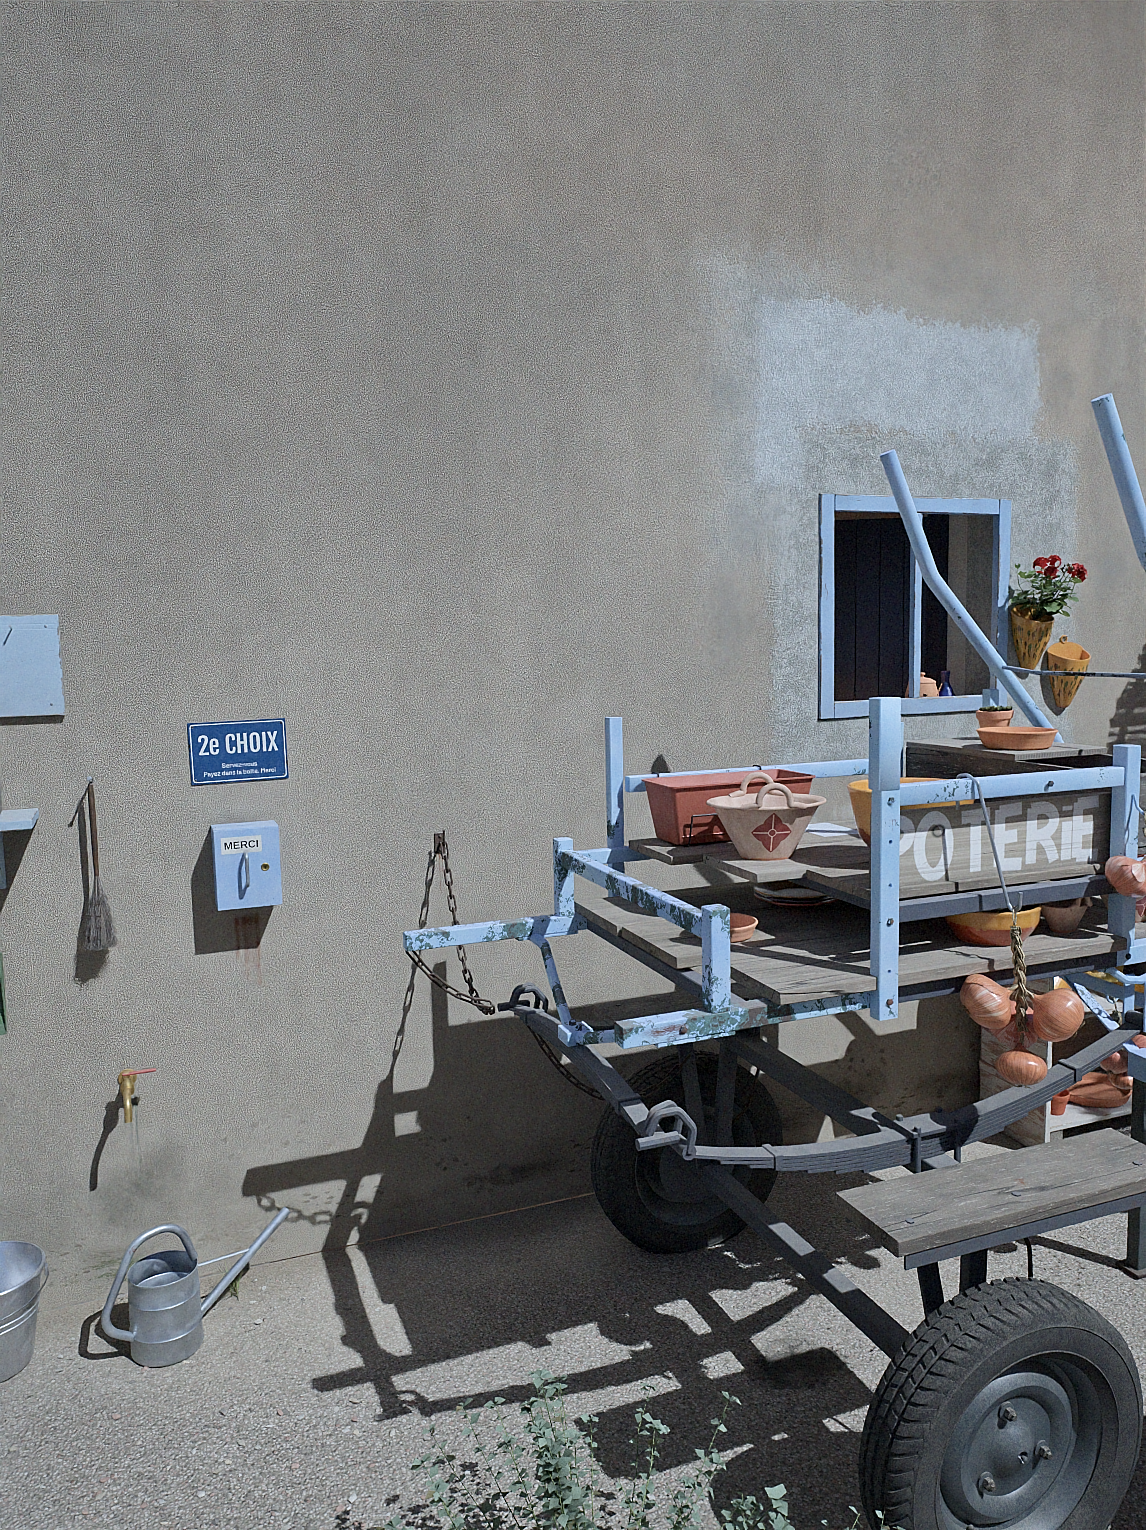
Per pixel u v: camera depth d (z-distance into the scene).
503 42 3.187
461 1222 3.485
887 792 2.131
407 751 3.283
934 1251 1.972
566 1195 3.613
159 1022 3.100
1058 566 3.888
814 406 3.668
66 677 2.932
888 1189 2.114
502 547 3.329
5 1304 2.727
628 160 3.356
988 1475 2.092
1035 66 3.857
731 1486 2.383
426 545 3.245
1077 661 4.060
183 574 3.012
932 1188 2.114
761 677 3.693
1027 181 3.891
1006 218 3.874
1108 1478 2.146
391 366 3.160
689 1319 2.966
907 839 2.269
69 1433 2.587
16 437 2.837
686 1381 2.721
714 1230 3.316
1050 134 3.907
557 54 3.247
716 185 3.468
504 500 3.317
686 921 2.160
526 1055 3.515
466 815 3.367
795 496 3.675
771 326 3.583
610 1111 3.237
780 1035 3.856
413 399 3.191
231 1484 2.419
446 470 3.245
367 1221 3.376
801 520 3.692
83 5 2.799
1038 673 3.051
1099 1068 4.309
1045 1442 2.139
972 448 3.914
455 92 3.152
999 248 3.875
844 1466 2.435
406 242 3.142
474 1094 3.463
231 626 3.070
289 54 2.984
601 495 3.427
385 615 3.221
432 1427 2.121
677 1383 2.715
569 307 3.333
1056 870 2.402
